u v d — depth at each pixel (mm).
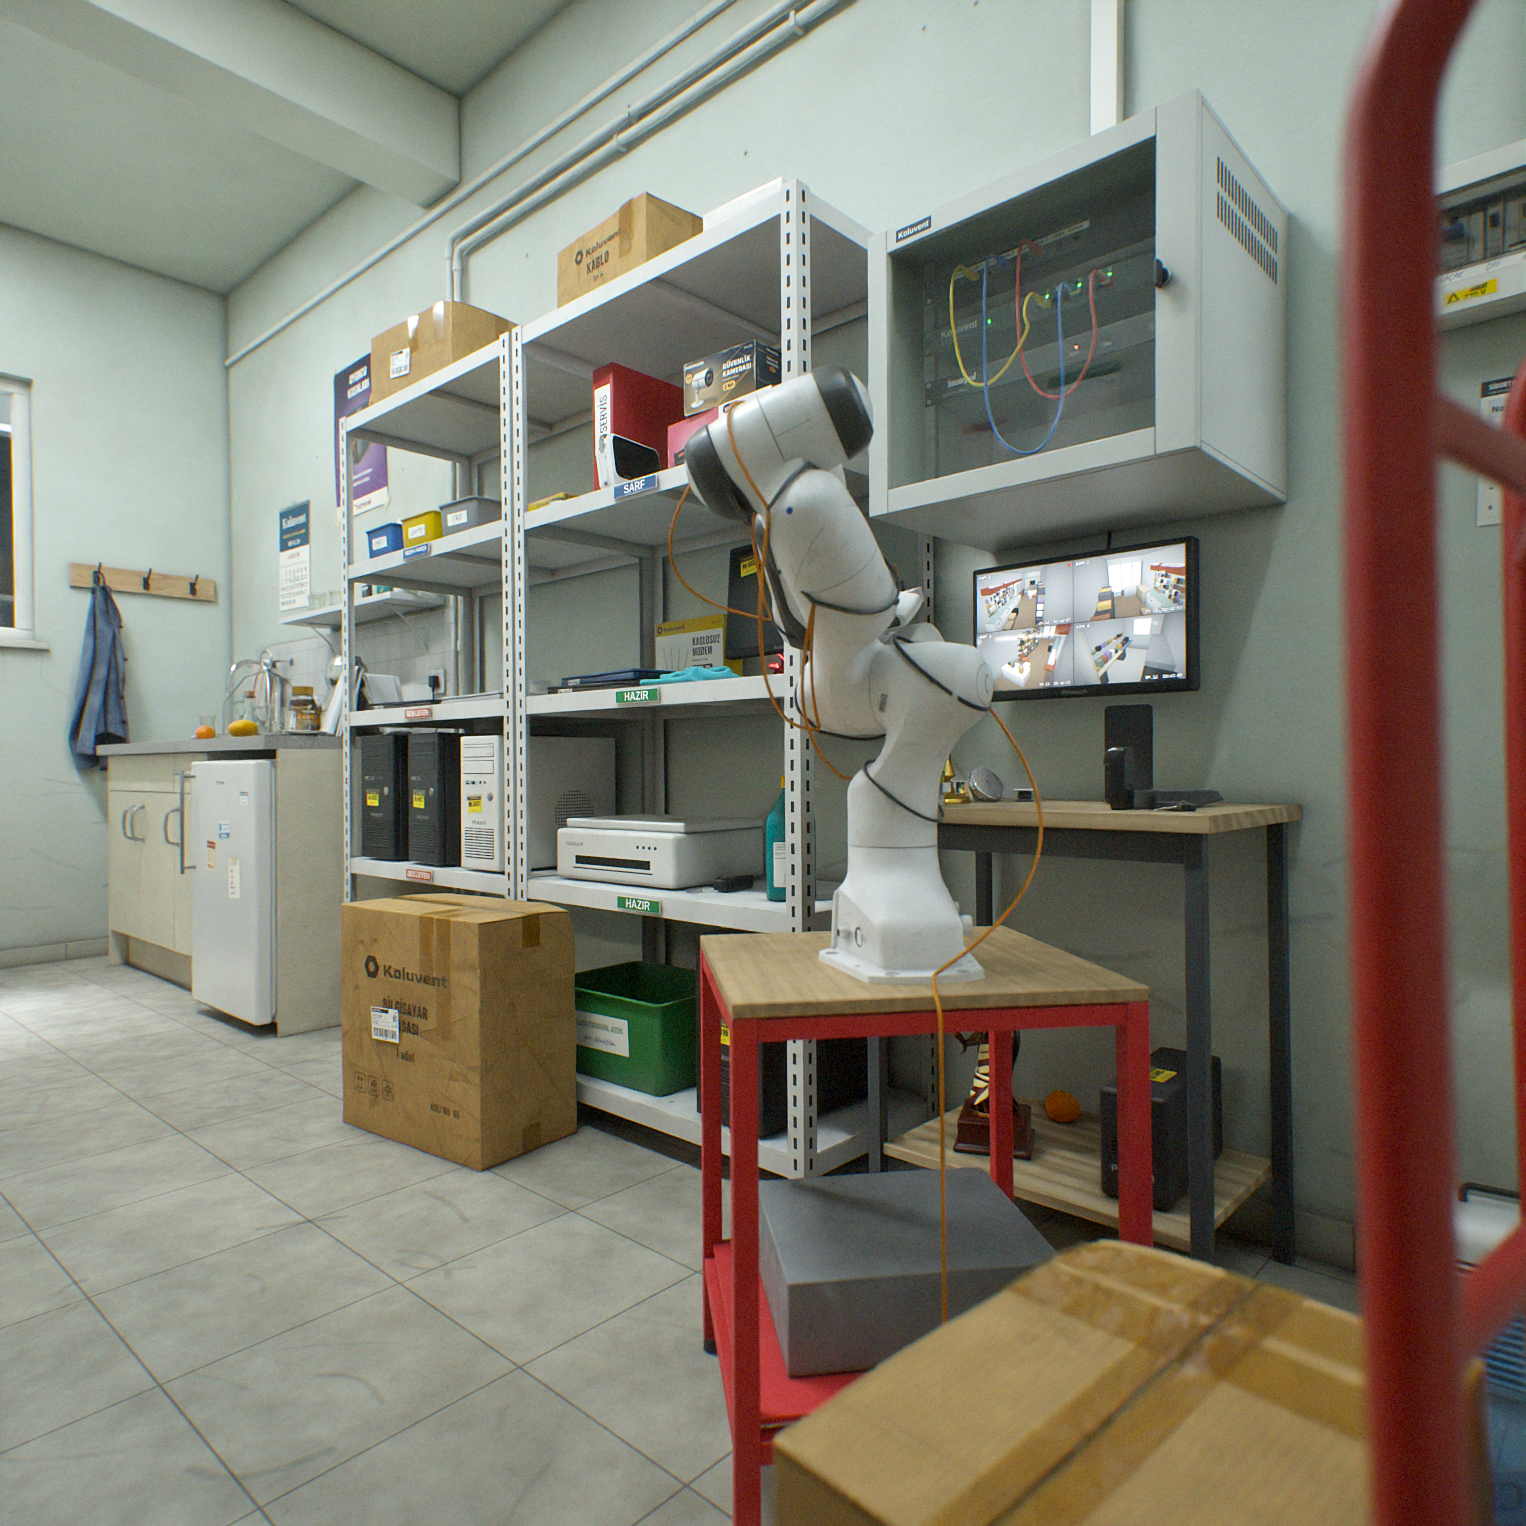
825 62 2335
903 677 1170
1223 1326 597
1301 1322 599
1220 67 1747
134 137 3622
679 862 2149
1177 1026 1797
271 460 4481
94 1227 1799
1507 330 1479
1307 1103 1657
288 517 4355
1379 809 290
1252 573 1709
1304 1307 616
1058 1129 1781
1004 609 1907
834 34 2317
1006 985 1079
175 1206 1876
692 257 1982
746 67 2504
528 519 2367
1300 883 1661
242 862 3064
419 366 2834
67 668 4327
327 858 3132
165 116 3505
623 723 2841
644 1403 1282
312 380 4192
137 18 2705
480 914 2110
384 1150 2126
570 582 3006
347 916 2279
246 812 3042
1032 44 1984
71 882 4332
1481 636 1498
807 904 1806
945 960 1114
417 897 2385
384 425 3036
